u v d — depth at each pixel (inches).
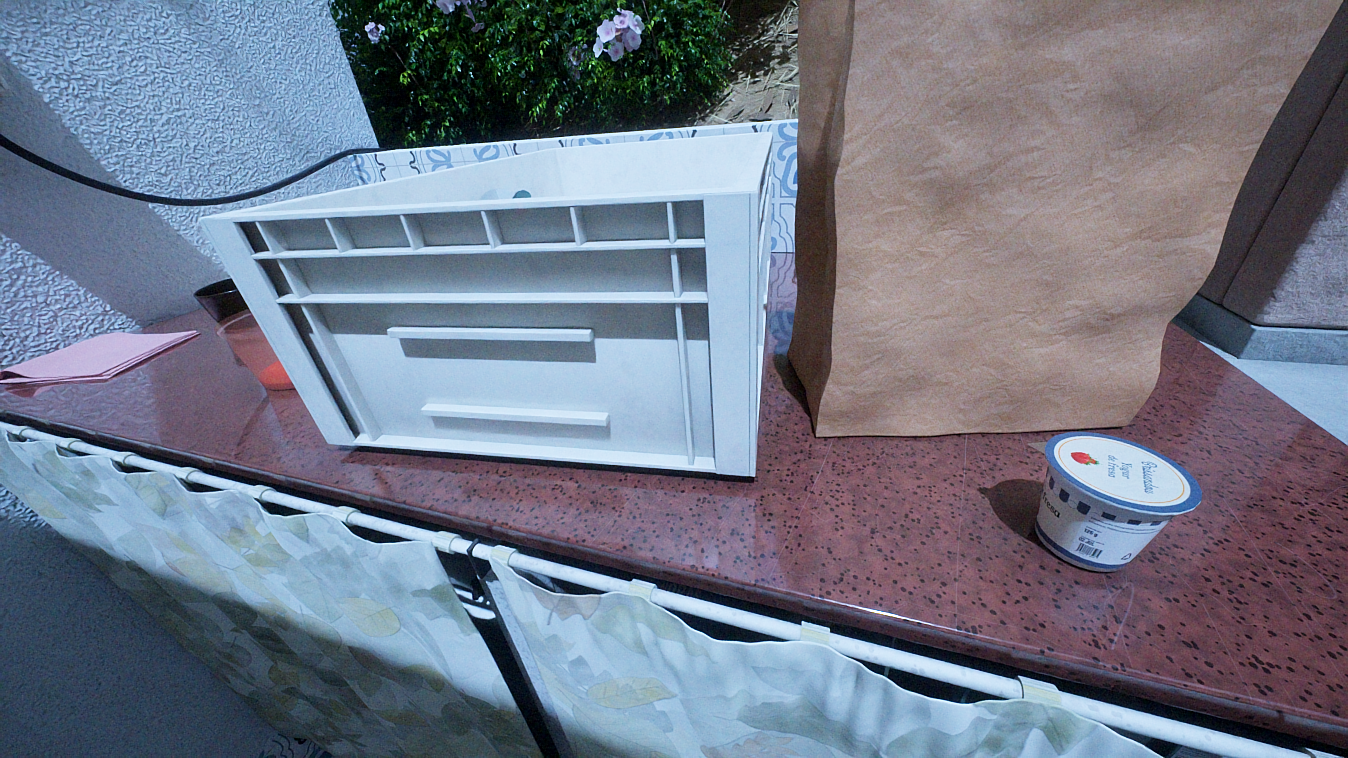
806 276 17.36
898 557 11.52
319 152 41.79
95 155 29.32
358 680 22.77
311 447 17.68
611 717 15.24
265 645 26.38
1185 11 9.70
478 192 24.13
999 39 9.96
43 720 29.40
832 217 12.31
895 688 9.28
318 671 25.29
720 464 13.79
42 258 27.73
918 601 10.49
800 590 10.95
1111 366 13.87
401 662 19.77
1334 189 17.55
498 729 19.94
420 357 14.68
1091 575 10.71
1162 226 11.82
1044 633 9.67
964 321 13.38
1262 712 8.40
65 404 22.49
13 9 26.00
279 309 14.11
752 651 10.32
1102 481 9.91
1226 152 11.06
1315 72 18.64
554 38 44.57
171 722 35.48
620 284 12.03
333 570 16.43
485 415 14.92
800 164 16.35
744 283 10.82
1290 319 19.75
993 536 11.84
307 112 40.57
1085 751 8.94
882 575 11.12
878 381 14.24
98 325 30.09
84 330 29.55
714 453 14.31
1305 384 18.85
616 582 12.19
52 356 26.29
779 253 35.65
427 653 18.90
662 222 11.00
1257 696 8.43
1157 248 12.05
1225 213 11.66
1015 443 14.83
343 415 17.42
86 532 25.47
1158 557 10.98
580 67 42.30
